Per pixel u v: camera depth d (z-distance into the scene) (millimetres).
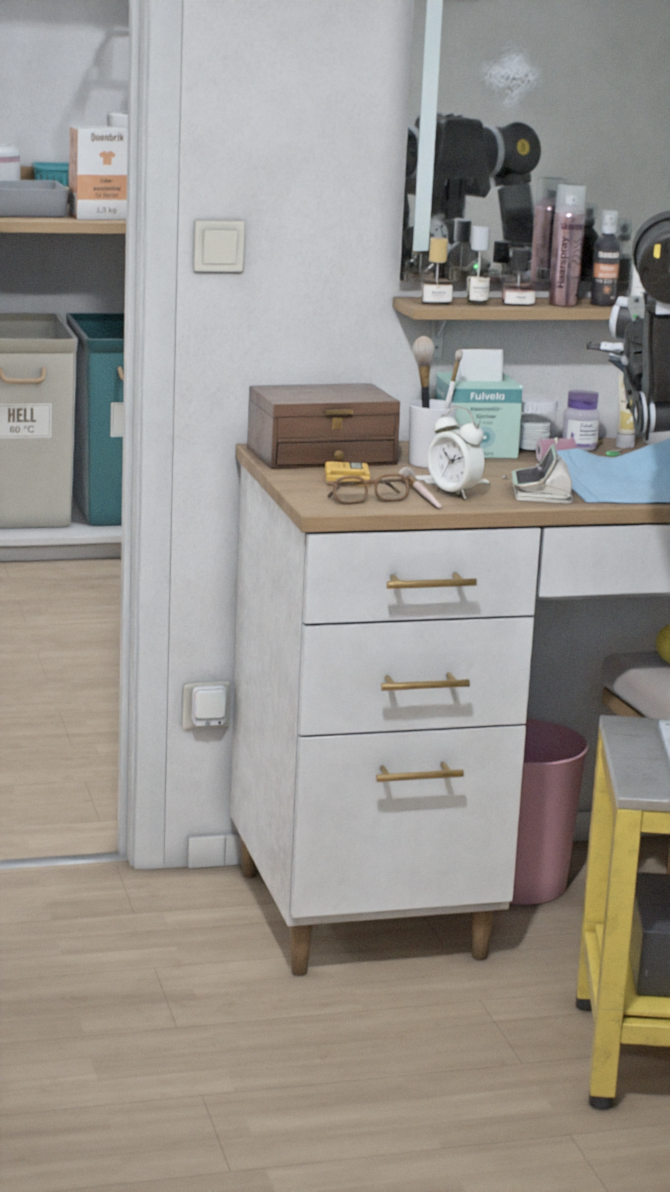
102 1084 2877
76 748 4079
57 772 3956
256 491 3261
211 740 3518
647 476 3207
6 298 5672
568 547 3063
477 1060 2987
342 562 2976
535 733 3594
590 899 3087
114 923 3354
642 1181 2707
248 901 3455
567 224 3303
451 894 3189
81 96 5562
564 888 3538
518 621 3078
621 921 2785
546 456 3155
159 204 3222
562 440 3324
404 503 3032
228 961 3246
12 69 5495
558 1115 2854
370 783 3095
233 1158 2715
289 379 3361
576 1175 2714
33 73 5512
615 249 3339
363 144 3277
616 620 3652
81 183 5051
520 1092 2908
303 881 3115
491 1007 3141
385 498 3032
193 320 3290
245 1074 2920
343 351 3371
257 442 3263
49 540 5278
